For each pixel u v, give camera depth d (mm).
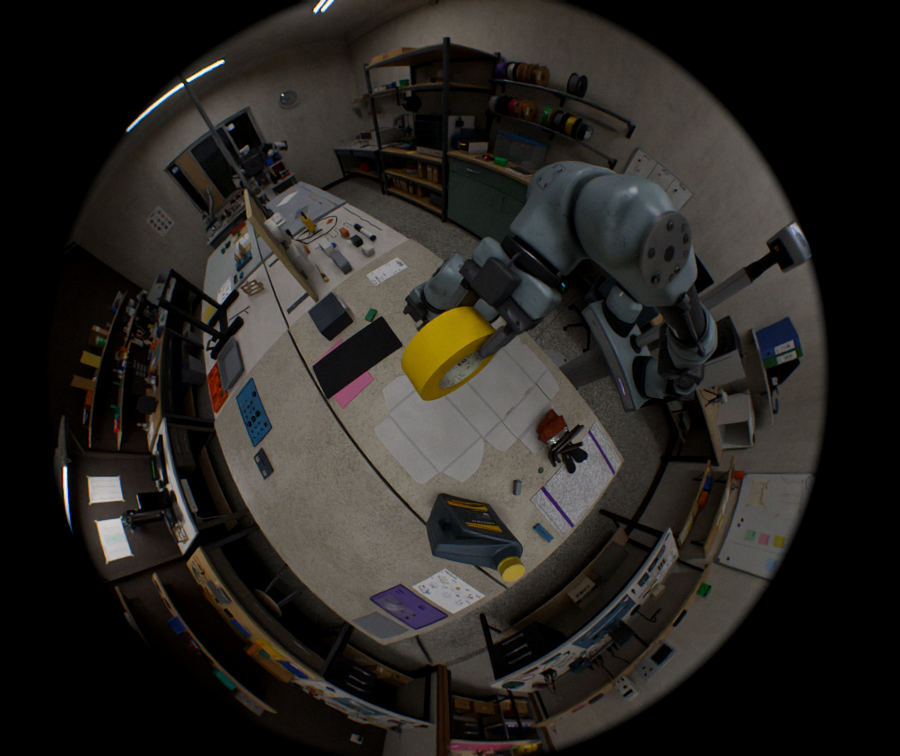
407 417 574
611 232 66
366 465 541
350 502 510
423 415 575
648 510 902
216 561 392
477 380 599
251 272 796
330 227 849
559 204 93
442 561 457
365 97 841
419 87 460
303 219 730
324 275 724
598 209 65
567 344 1467
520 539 469
